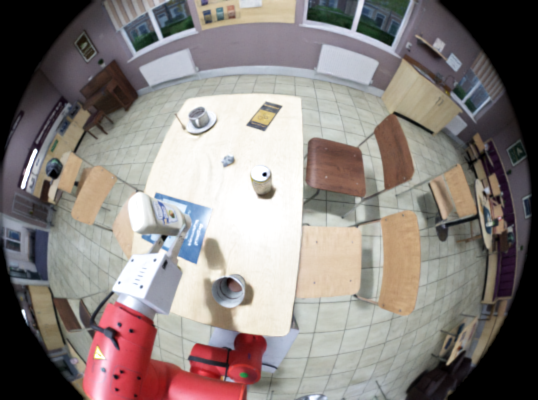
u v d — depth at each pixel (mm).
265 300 429
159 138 1579
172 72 1683
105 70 966
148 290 133
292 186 537
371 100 1743
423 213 1205
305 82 1822
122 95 1676
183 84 1965
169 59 1425
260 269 460
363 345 856
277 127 619
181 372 111
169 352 863
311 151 924
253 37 1294
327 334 940
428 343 648
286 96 688
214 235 494
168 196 537
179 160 587
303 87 1776
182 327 973
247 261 468
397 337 816
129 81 1631
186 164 579
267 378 805
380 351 794
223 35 1237
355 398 559
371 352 810
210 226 503
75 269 1044
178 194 541
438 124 1294
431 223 1162
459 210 549
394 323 885
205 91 1821
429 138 1565
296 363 858
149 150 1533
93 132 1936
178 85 1973
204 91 1823
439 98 892
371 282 1054
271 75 1891
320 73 1744
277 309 419
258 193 510
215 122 643
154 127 1657
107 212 1311
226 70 1846
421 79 845
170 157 595
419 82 904
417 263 359
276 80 1838
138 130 1681
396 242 487
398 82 1252
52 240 1152
